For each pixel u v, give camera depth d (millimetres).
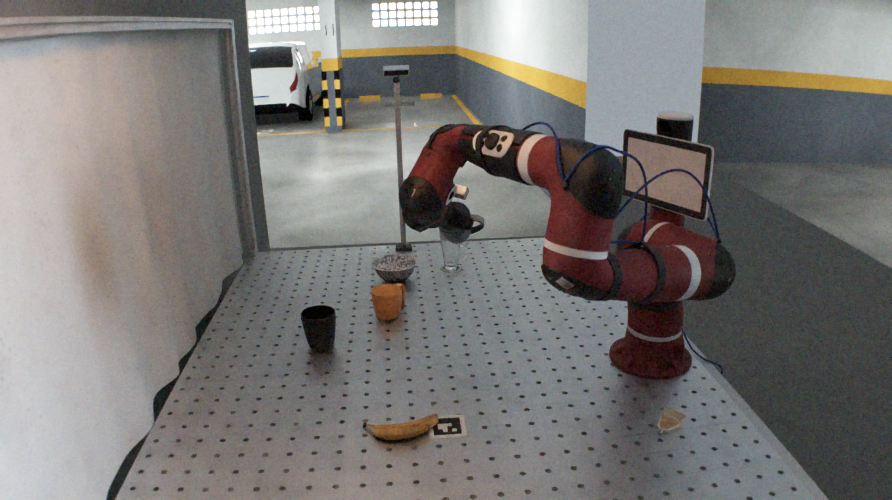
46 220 917
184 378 1442
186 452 1173
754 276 3974
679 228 1241
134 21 1162
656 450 1154
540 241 2321
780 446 1130
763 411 2539
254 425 1267
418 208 1212
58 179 958
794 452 2251
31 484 799
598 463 1130
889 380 2655
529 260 2142
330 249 2290
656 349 1409
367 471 1130
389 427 1208
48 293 913
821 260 4208
